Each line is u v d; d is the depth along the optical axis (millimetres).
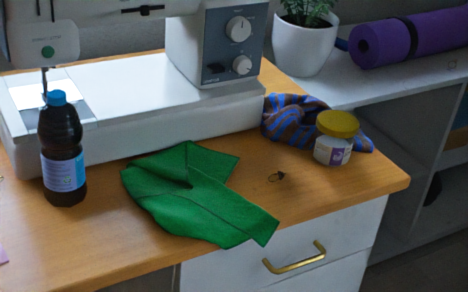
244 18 864
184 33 901
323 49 1299
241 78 936
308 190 874
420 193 1675
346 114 919
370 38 1366
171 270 824
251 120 968
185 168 874
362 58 1405
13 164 806
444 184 2063
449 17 1476
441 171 2128
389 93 1331
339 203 867
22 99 847
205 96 905
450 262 1847
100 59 1159
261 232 794
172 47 954
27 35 736
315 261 889
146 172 864
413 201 1707
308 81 1341
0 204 785
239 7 858
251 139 974
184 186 846
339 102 1273
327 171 919
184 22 893
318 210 850
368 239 1000
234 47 893
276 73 1182
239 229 786
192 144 932
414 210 1711
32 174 813
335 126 886
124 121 844
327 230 921
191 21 870
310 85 1325
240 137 976
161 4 809
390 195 1790
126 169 851
